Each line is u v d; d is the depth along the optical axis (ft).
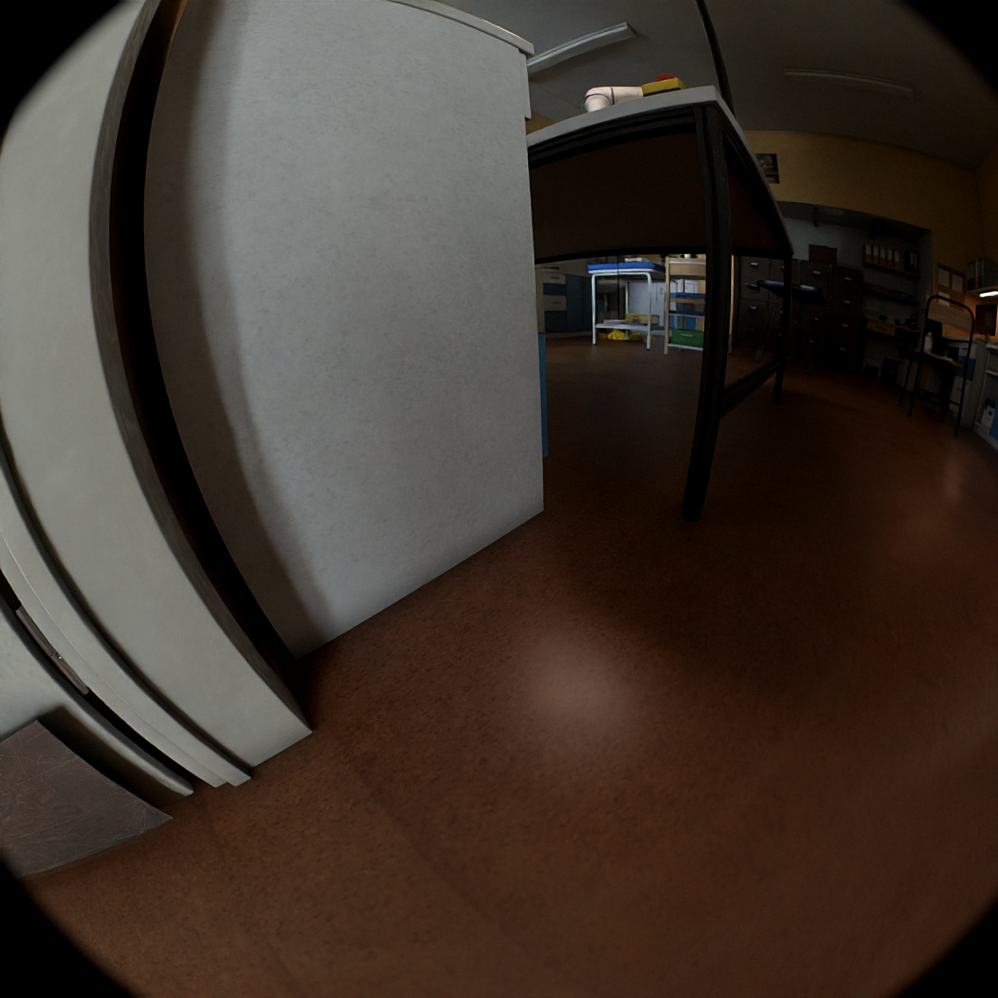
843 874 0.299
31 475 0.240
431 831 0.686
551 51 4.588
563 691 1.108
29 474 0.235
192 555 0.687
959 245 3.344
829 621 1.147
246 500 0.935
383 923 0.413
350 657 1.246
